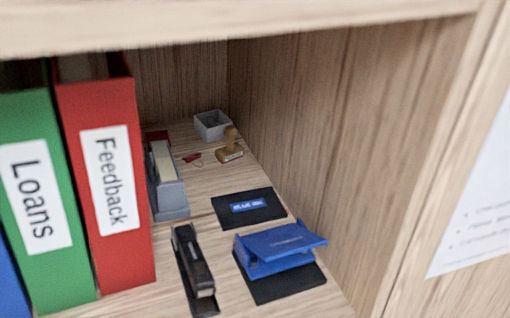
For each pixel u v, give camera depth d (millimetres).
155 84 915
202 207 768
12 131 433
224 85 978
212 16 275
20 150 447
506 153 479
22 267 532
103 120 466
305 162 683
